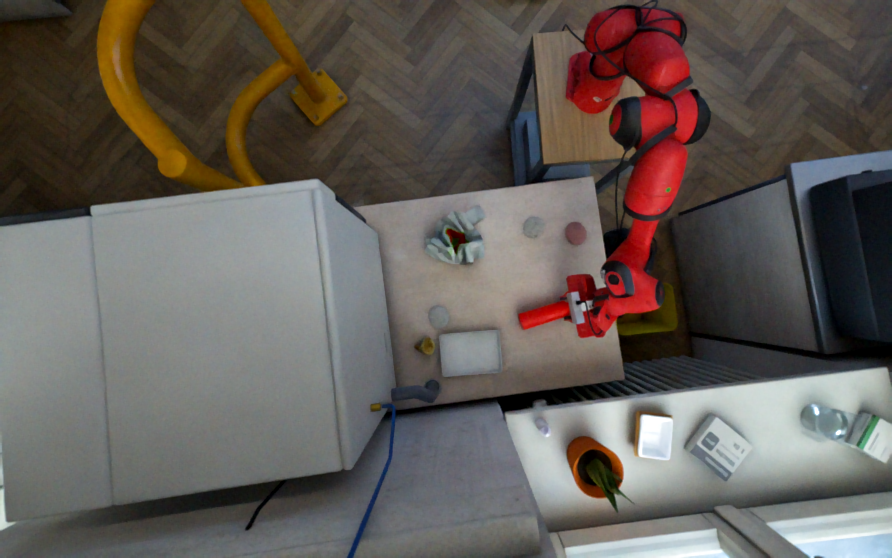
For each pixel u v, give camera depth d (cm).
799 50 226.9
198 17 226.7
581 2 228.2
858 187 126.0
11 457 76.7
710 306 196.0
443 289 138.7
